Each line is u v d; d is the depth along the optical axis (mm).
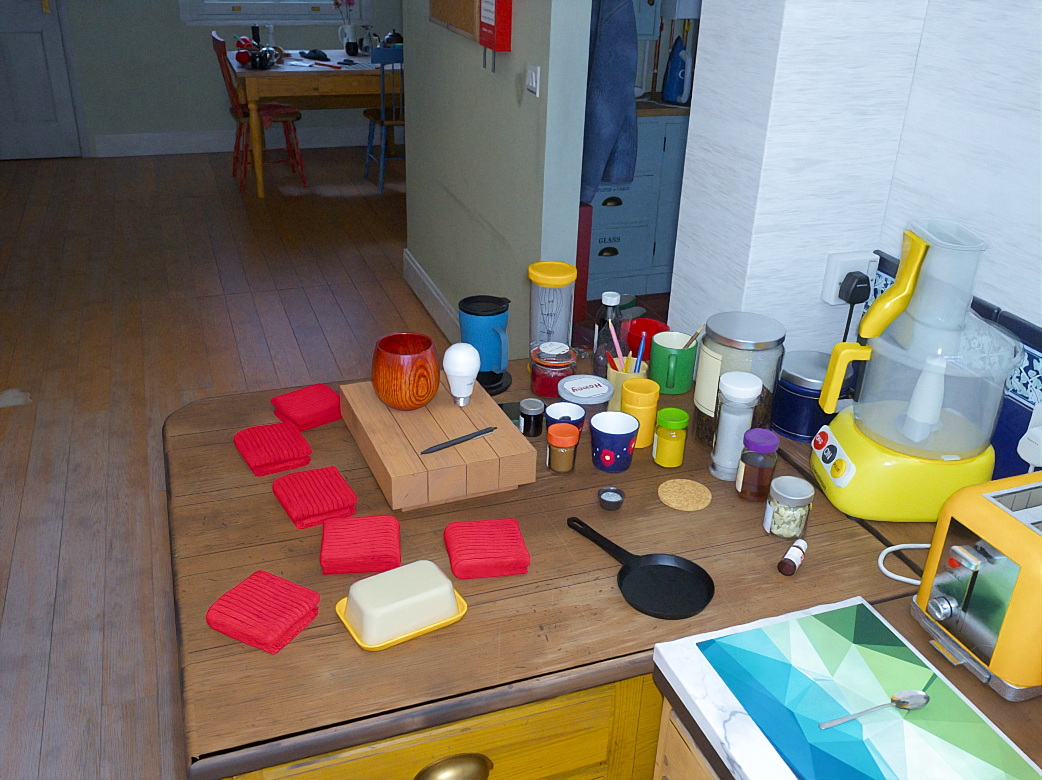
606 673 1157
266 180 6300
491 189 3384
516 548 1301
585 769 1261
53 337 3997
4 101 6359
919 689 1090
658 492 1489
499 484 1451
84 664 2324
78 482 3032
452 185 3834
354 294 4549
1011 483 1171
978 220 1522
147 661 2341
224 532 1365
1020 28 1405
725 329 1548
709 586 1283
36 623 2447
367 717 1067
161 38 6516
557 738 1199
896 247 1702
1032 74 1395
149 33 6479
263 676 1117
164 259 4888
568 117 2847
